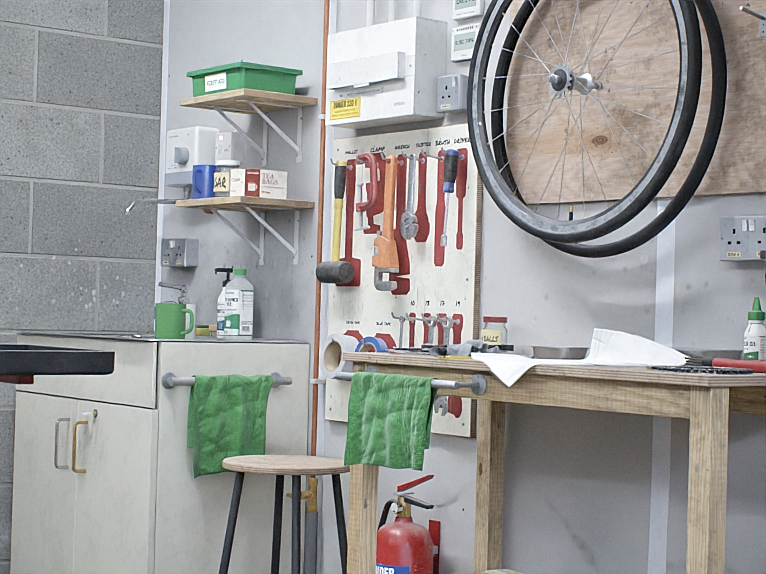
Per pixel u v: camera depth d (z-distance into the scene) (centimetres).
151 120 484.3
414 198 381.9
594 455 333.7
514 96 355.1
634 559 323.6
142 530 390.2
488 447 350.1
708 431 254.3
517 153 353.7
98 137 473.0
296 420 415.1
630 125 326.4
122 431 400.1
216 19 461.9
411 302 381.5
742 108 303.2
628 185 326.3
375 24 400.1
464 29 369.8
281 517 389.6
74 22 467.9
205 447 390.8
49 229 463.2
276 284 432.1
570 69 323.5
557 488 342.2
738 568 302.2
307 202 416.9
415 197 381.6
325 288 413.5
